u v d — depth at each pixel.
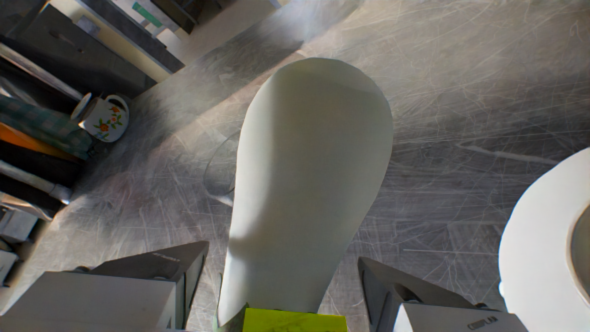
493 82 0.328
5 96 0.964
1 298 3.974
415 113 0.368
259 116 0.166
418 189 0.323
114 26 2.792
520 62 0.321
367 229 0.336
